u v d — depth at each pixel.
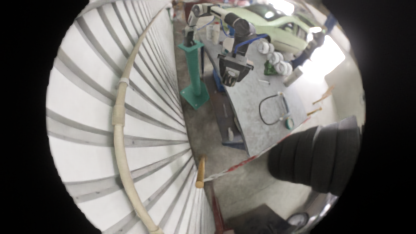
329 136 0.233
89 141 0.067
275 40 1.382
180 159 0.593
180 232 0.122
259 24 1.060
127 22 0.153
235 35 0.224
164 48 0.846
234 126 1.078
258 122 0.425
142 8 0.220
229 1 2.755
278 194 0.806
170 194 0.263
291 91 0.502
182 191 0.385
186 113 1.292
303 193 0.634
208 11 0.226
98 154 0.074
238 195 0.895
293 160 0.592
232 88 0.486
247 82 0.504
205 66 1.587
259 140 0.396
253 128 0.416
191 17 0.324
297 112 0.446
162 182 0.261
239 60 0.233
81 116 0.052
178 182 0.396
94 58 0.071
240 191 0.919
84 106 0.062
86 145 0.052
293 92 0.501
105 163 0.083
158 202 0.170
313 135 0.453
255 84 0.502
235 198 0.879
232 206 0.824
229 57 0.236
